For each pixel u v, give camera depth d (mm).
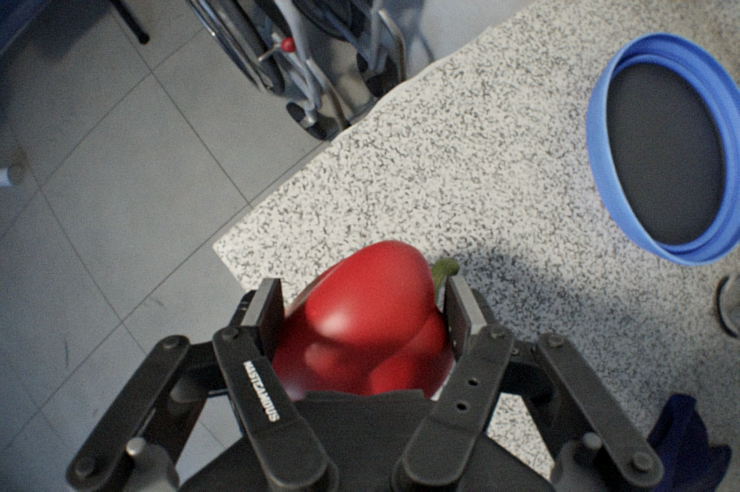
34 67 1071
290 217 244
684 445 252
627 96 249
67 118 1086
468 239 249
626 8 251
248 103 1119
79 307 1106
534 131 250
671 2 253
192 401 112
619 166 249
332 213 245
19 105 1072
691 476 234
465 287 146
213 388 112
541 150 250
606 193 240
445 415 80
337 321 134
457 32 689
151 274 1117
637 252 256
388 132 245
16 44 1061
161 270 1119
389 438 81
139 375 94
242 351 107
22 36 1061
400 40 666
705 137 253
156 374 95
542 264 252
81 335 1108
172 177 1113
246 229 242
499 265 250
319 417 87
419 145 246
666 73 251
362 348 135
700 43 256
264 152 1125
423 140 246
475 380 91
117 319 1114
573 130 251
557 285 253
